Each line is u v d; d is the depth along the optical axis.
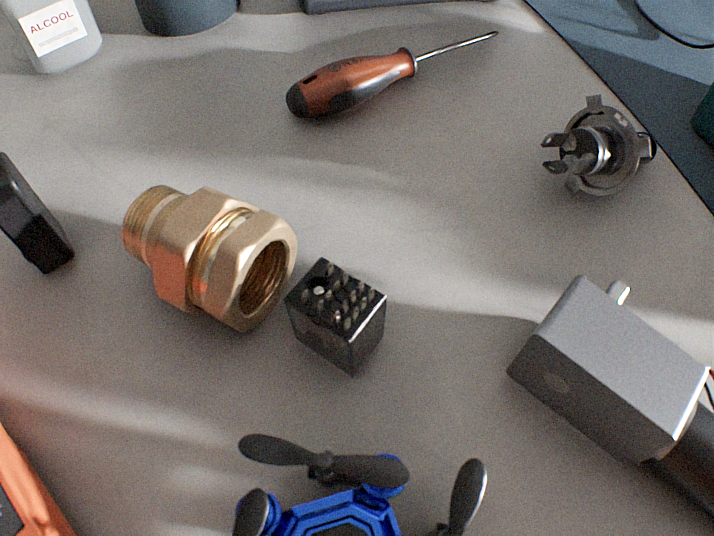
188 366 0.186
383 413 0.177
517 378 0.180
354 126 0.258
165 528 0.153
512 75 0.284
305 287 0.166
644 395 0.138
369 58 0.253
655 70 0.291
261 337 0.193
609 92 0.278
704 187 0.235
